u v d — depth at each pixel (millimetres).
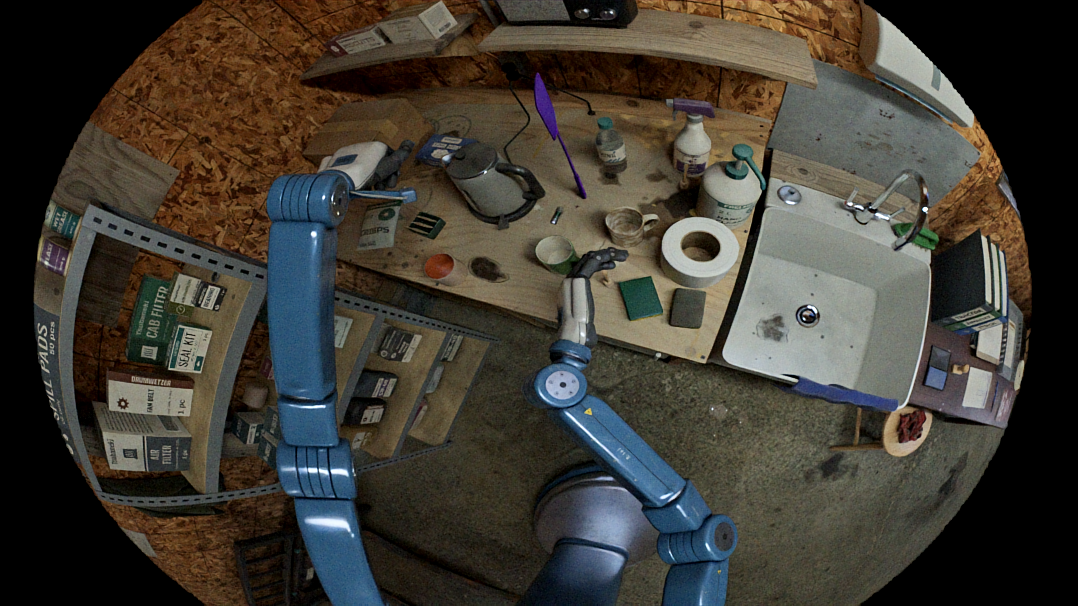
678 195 870
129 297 666
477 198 862
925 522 810
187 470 578
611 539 1215
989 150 222
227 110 728
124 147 458
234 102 731
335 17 696
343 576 359
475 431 1761
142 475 673
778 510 1276
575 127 1000
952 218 643
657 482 519
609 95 901
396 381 1357
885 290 906
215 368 598
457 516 1661
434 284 978
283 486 384
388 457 1308
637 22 520
